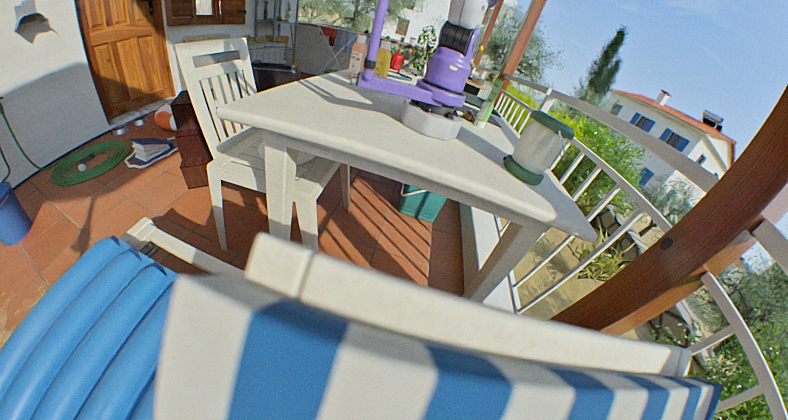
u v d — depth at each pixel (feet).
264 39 7.295
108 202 2.689
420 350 0.356
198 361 0.262
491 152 1.701
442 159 1.303
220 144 2.226
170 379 0.251
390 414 0.275
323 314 0.398
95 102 3.300
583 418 0.287
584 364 0.450
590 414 0.289
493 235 4.036
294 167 1.789
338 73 2.577
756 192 0.431
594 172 1.857
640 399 0.297
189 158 3.354
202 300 0.278
